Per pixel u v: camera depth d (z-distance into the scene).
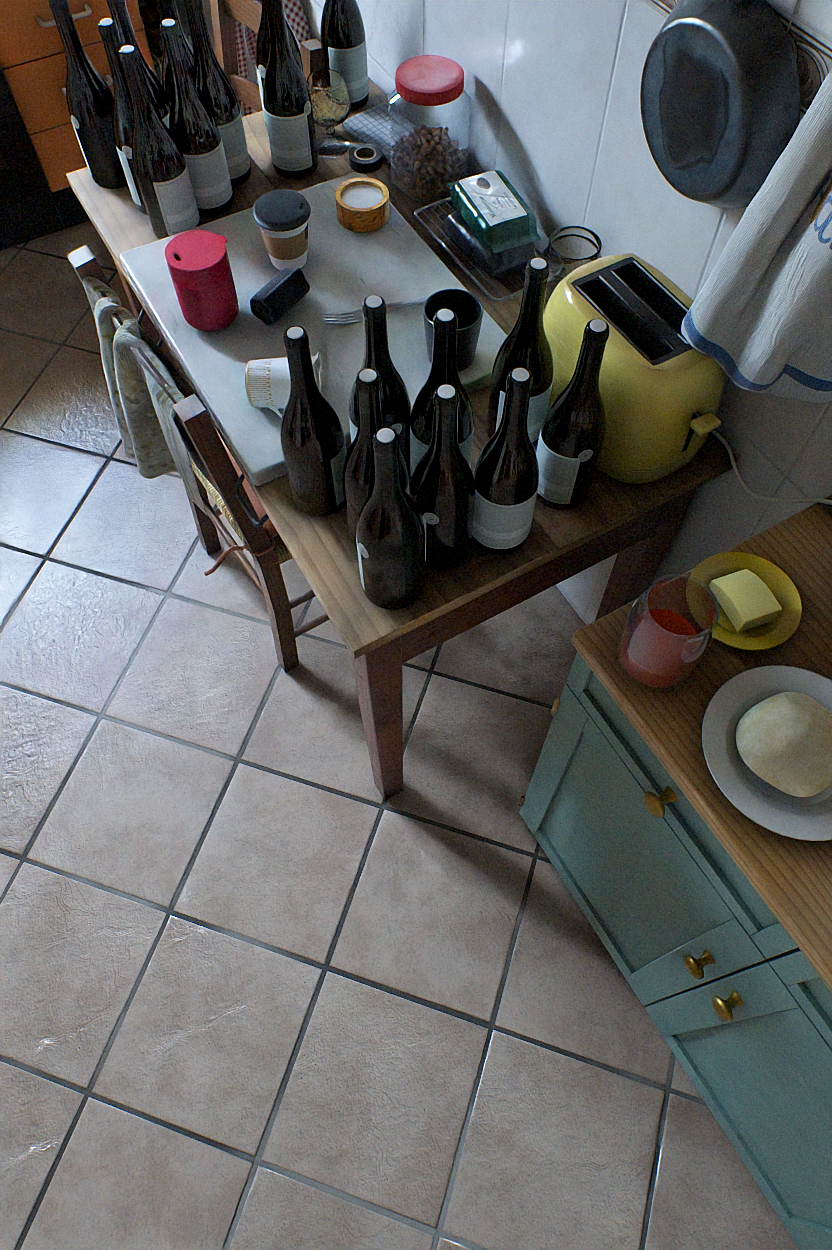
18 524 2.137
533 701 1.902
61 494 2.182
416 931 1.664
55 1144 1.493
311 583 1.139
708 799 0.911
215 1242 1.425
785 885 0.867
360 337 1.318
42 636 1.982
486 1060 1.556
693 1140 1.494
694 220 1.121
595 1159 1.481
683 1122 1.508
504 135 1.413
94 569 2.072
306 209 1.313
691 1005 1.287
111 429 2.287
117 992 1.612
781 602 1.015
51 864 1.728
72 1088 1.537
